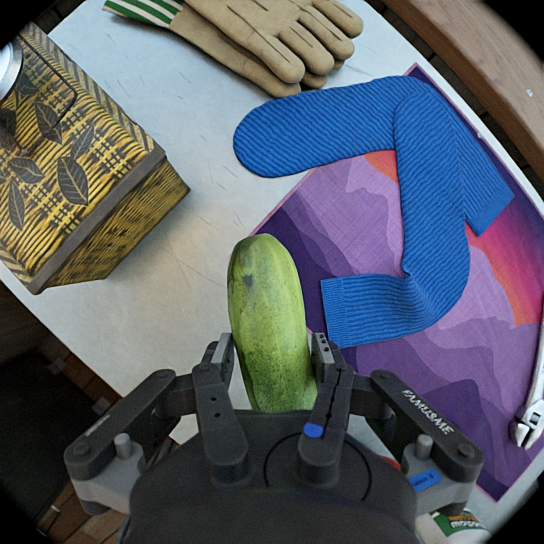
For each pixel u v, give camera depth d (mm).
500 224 326
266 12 262
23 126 176
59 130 179
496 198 320
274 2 263
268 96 299
